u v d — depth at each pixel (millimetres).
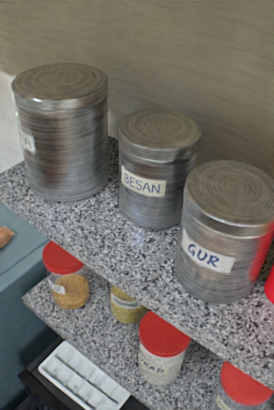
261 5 449
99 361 772
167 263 523
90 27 662
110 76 696
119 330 832
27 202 613
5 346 1042
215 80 557
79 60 727
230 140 597
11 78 919
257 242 397
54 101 491
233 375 598
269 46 473
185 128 514
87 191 612
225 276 431
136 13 582
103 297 900
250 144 576
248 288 465
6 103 998
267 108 525
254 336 436
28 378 945
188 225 425
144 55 619
